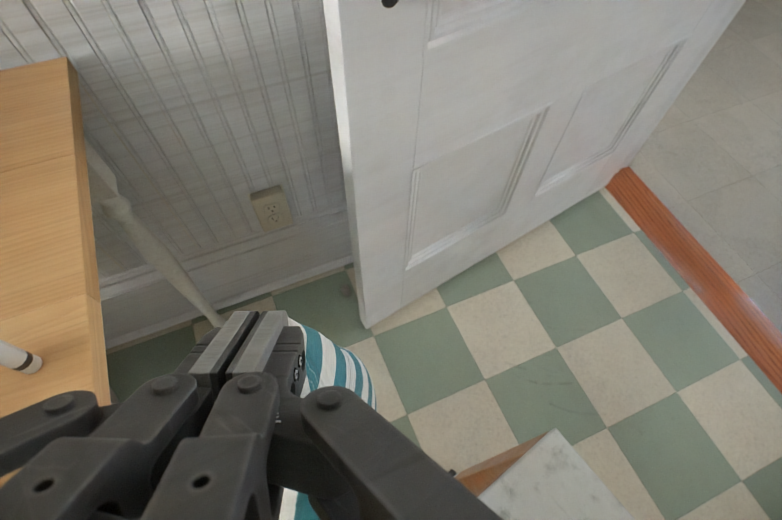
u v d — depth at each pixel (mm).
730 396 1104
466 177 852
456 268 1202
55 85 520
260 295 1214
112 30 567
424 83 562
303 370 124
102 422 87
